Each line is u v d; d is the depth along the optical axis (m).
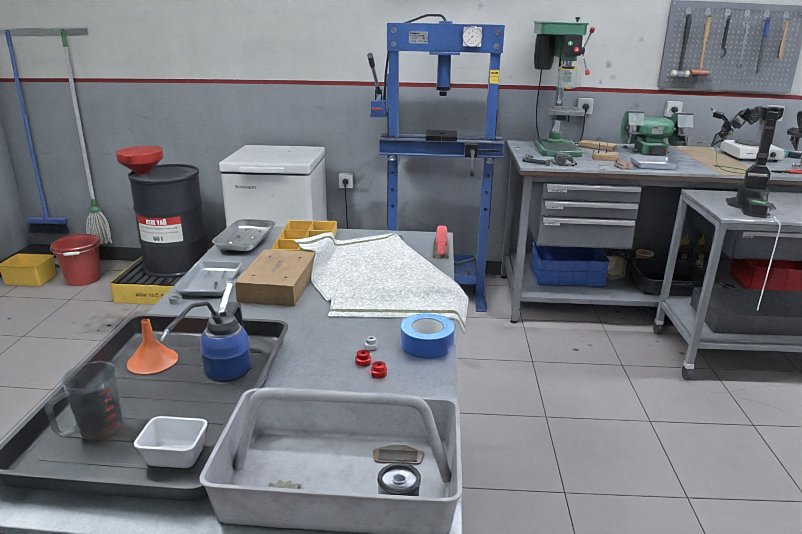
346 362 1.329
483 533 1.984
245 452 0.974
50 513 0.908
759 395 2.728
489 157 3.280
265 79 3.561
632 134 3.275
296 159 3.271
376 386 1.245
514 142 3.545
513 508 2.087
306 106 3.610
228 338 1.221
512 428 2.497
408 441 1.080
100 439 1.065
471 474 2.242
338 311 1.546
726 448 2.386
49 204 3.972
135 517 0.907
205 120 3.681
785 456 2.340
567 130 3.568
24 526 0.883
